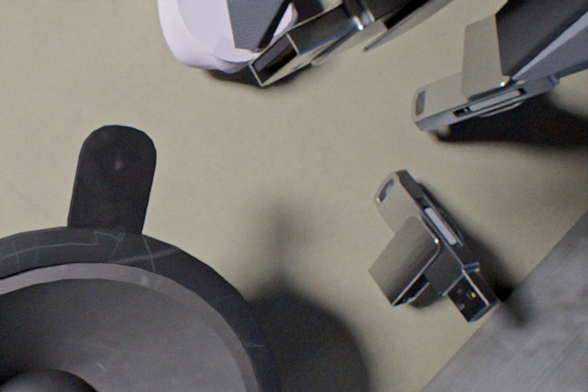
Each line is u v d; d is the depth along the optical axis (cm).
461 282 22.4
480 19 24.9
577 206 28.8
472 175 26.7
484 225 27.6
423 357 28.6
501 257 28.3
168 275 18.1
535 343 26.7
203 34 20.3
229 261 24.5
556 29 10.5
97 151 16.9
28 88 20.8
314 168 24.5
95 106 21.5
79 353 20.1
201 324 19.0
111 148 17.0
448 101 23.3
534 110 26.7
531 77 11.5
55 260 17.0
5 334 18.4
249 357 19.6
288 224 24.8
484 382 27.1
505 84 21.8
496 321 28.3
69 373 20.7
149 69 21.7
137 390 20.9
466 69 23.3
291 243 25.1
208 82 22.4
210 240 24.0
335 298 26.4
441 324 28.4
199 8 20.2
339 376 27.5
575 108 27.3
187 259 18.3
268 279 25.2
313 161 24.4
